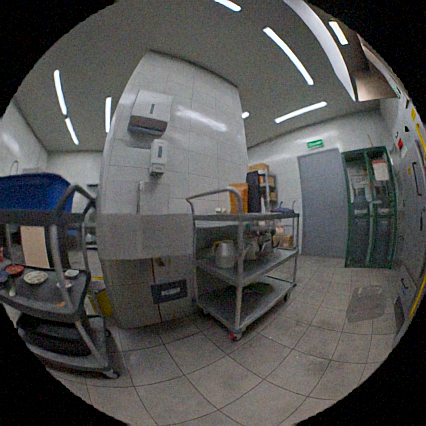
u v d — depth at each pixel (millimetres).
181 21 437
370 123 1042
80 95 1028
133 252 511
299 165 2564
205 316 996
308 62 789
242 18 391
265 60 1001
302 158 2501
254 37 658
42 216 203
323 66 727
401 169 325
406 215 309
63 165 2380
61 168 2345
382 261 879
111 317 761
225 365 468
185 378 358
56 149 2094
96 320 516
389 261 777
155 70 870
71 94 882
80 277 500
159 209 933
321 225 2207
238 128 1486
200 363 487
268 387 246
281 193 2977
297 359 387
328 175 2062
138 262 837
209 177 1210
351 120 1400
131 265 806
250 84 1512
